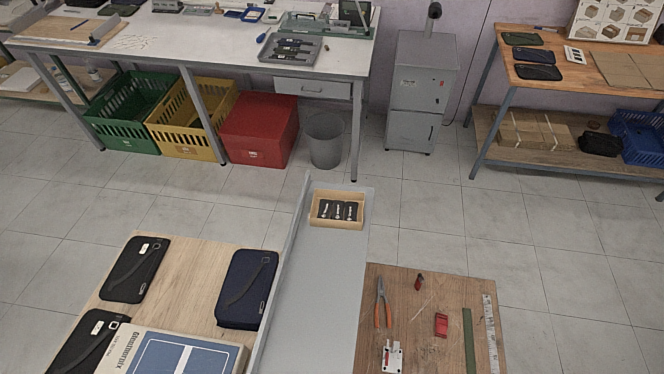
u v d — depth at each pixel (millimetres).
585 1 1847
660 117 2395
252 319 884
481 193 2240
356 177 2259
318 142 2132
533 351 1629
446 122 2694
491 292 996
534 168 2147
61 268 1902
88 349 887
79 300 1787
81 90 2424
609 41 1891
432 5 1789
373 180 2312
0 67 2893
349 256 631
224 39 1839
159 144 2357
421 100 2088
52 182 2301
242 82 2741
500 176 2335
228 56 1729
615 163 2120
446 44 2020
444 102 2073
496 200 2204
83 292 1815
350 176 2335
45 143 2543
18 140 2564
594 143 2131
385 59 2387
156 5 2033
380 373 862
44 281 1854
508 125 2246
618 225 2082
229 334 922
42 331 1688
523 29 2014
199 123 2633
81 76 2718
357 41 1826
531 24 2057
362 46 1792
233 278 955
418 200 2204
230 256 1070
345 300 578
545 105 2466
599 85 1654
